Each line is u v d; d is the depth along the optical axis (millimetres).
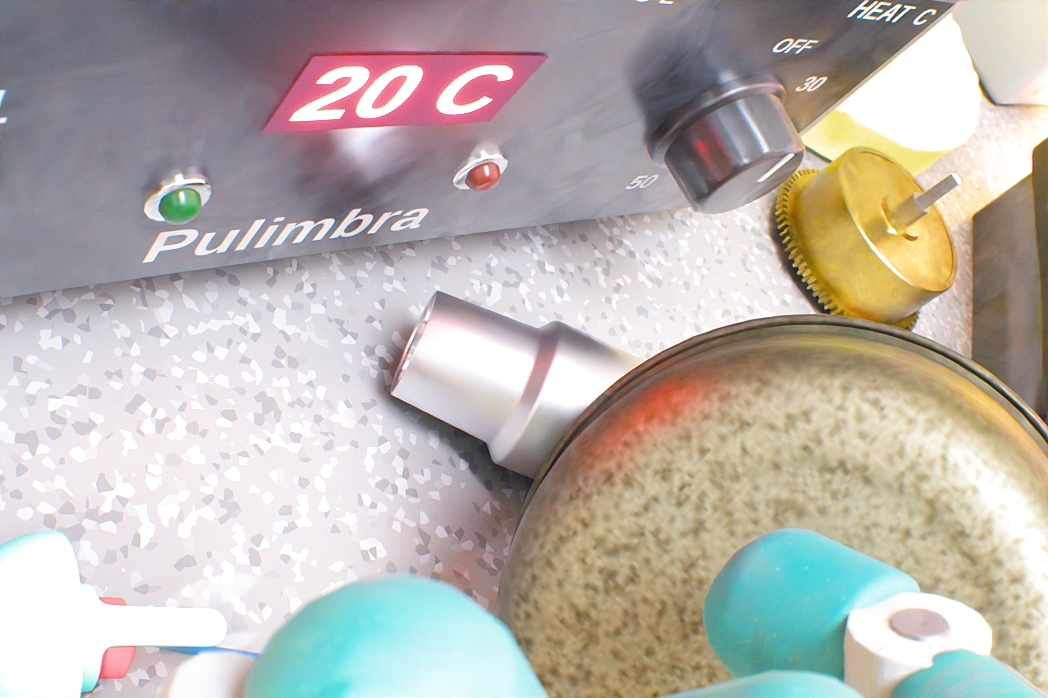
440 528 225
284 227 202
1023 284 361
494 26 171
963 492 158
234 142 169
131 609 161
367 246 226
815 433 165
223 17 140
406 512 222
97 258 182
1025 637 155
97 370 200
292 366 223
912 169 385
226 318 220
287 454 214
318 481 215
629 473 173
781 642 130
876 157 337
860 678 120
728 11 198
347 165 191
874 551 162
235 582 196
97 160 156
